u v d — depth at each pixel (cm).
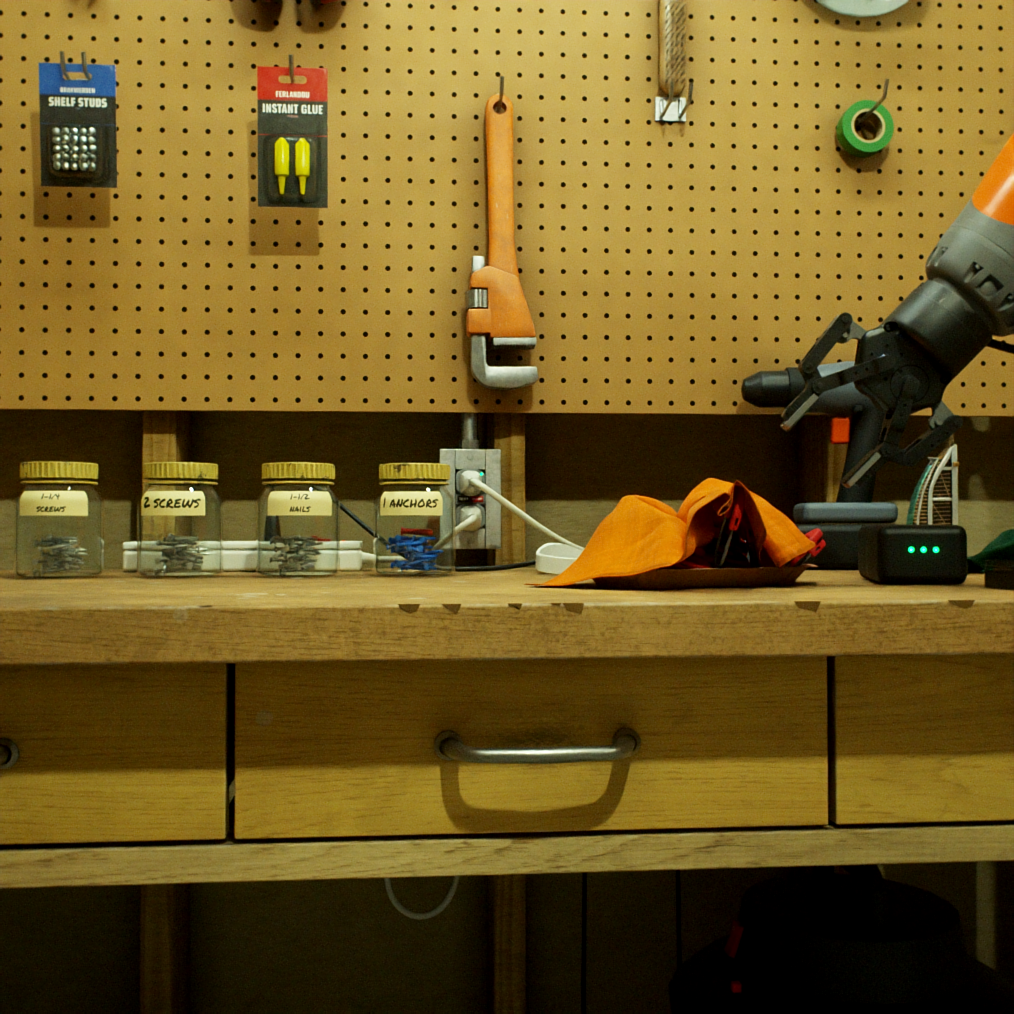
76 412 143.8
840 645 79.1
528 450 148.6
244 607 75.7
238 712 81.4
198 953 143.8
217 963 144.0
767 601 79.0
